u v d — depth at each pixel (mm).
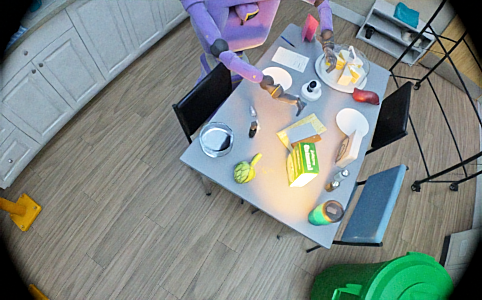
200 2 981
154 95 2020
